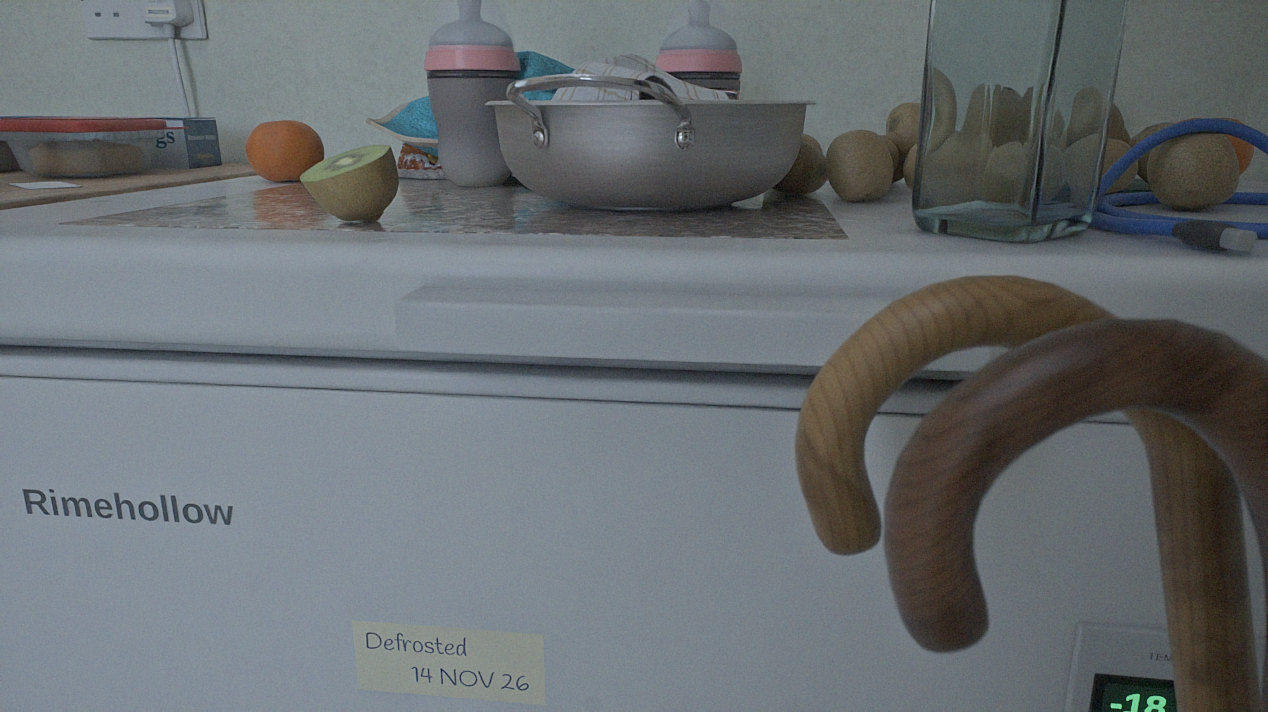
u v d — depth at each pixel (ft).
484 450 1.473
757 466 1.414
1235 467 0.737
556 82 1.435
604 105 1.581
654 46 3.102
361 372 1.467
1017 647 1.438
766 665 1.512
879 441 1.374
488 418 1.456
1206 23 2.857
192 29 3.279
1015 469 1.357
